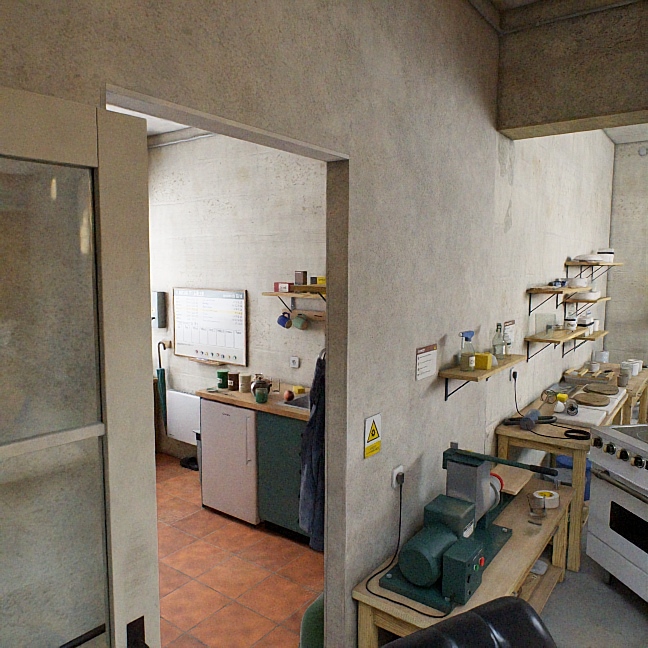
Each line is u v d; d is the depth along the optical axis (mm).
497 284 3285
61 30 1078
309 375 4065
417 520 2578
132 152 1051
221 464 3855
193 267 4758
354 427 2067
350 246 1967
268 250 4216
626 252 6309
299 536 3563
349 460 2054
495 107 3065
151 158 4995
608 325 6481
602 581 3122
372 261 2097
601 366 5544
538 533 2574
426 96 2371
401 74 2183
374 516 2238
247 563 3298
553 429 3393
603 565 2994
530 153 3656
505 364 2879
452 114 2602
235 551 3436
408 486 2476
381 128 2086
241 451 3722
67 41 1089
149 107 1298
